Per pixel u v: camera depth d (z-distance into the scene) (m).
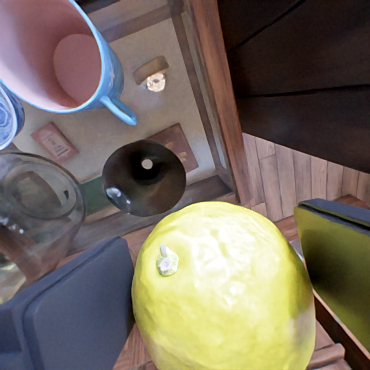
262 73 0.320
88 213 0.538
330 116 0.225
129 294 0.064
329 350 0.865
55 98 0.221
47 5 0.174
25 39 0.193
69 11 0.179
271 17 0.258
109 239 0.066
